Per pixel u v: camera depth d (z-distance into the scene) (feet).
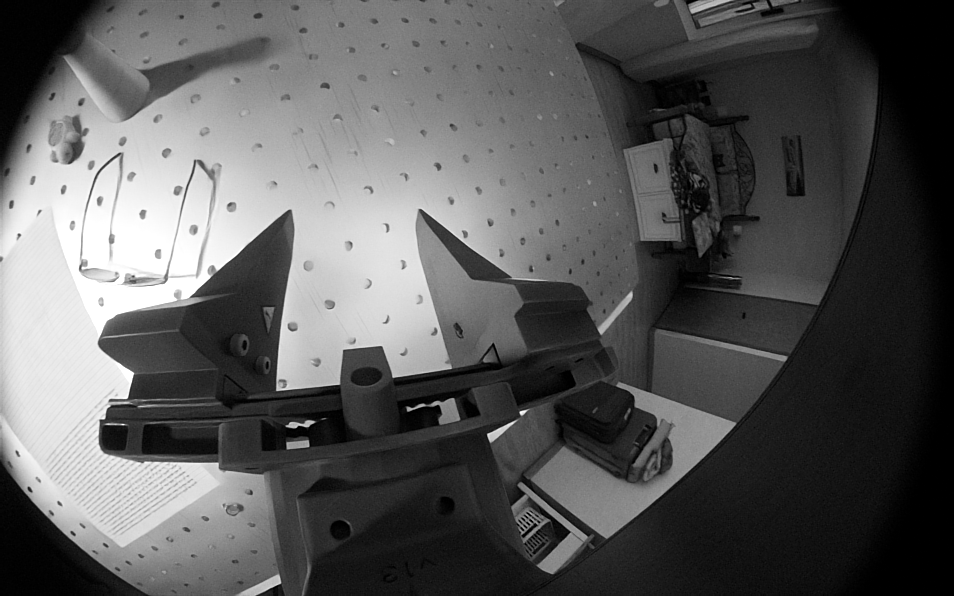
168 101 0.409
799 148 4.906
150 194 0.469
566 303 0.227
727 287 9.704
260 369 0.221
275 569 0.832
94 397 0.381
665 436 4.892
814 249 6.098
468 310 0.290
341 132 0.806
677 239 6.923
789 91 3.950
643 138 7.886
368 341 1.009
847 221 3.773
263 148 0.670
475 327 0.284
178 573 0.506
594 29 3.122
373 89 0.822
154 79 0.338
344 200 0.871
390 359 1.070
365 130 0.851
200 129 0.520
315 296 0.875
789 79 3.622
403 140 0.938
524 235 1.353
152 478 0.520
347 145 0.830
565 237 1.536
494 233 1.248
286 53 0.599
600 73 6.022
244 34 0.477
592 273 1.751
